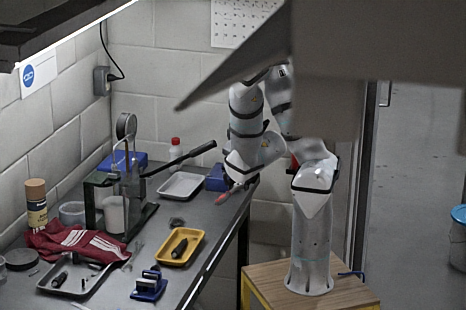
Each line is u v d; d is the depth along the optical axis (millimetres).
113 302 2516
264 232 3546
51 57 2940
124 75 3432
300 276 2668
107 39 3437
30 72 2810
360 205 3618
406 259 4566
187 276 2659
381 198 5254
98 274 2658
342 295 2676
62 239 2795
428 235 4821
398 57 375
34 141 2903
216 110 3386
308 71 389
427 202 5214
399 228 4893
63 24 2371
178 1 3248
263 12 3164
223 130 3412
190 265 2721
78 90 3189
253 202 3505
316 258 2635
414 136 6225
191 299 2754
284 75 2549
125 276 2652
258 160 2766
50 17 2421
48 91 2959
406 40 371
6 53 2167
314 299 2651
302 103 411
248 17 3187
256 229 3551
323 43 382
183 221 3000
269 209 3497
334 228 3438
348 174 3329
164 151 3522
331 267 2833
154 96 3435
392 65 377
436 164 5757
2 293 2550
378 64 379
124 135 2913
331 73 386
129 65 3409
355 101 403
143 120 3491
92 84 3304
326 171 2551
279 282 2740
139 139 3532
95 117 3369
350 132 410
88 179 2802
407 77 378
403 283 4340
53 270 2648
